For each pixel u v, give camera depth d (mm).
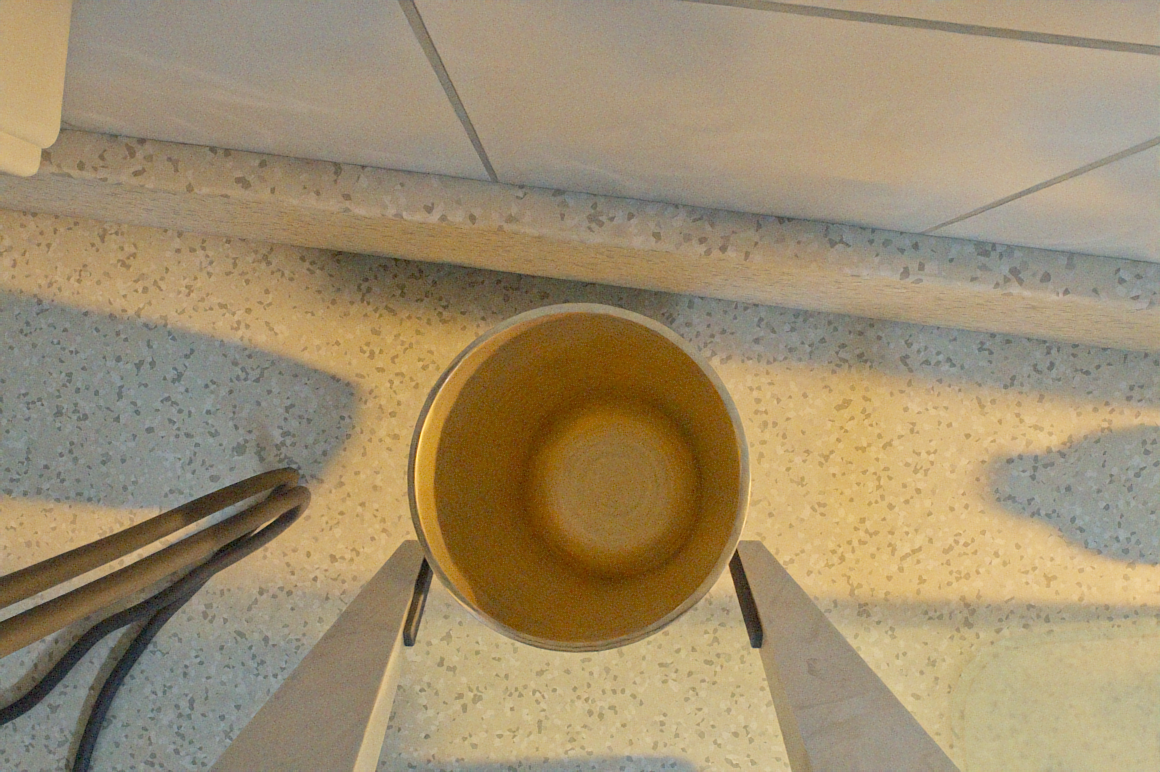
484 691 305
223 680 309
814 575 299
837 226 196
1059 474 294
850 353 295
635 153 155
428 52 115
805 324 296
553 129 146
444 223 200
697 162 156
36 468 308
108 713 311
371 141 172
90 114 181
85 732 306
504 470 228
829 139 131
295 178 200
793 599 165
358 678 145
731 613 301
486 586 179
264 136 181
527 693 305
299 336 303
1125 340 260
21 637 133
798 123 125
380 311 301
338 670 147
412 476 174
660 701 303
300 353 303
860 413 296
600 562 242
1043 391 293
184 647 309
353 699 140
